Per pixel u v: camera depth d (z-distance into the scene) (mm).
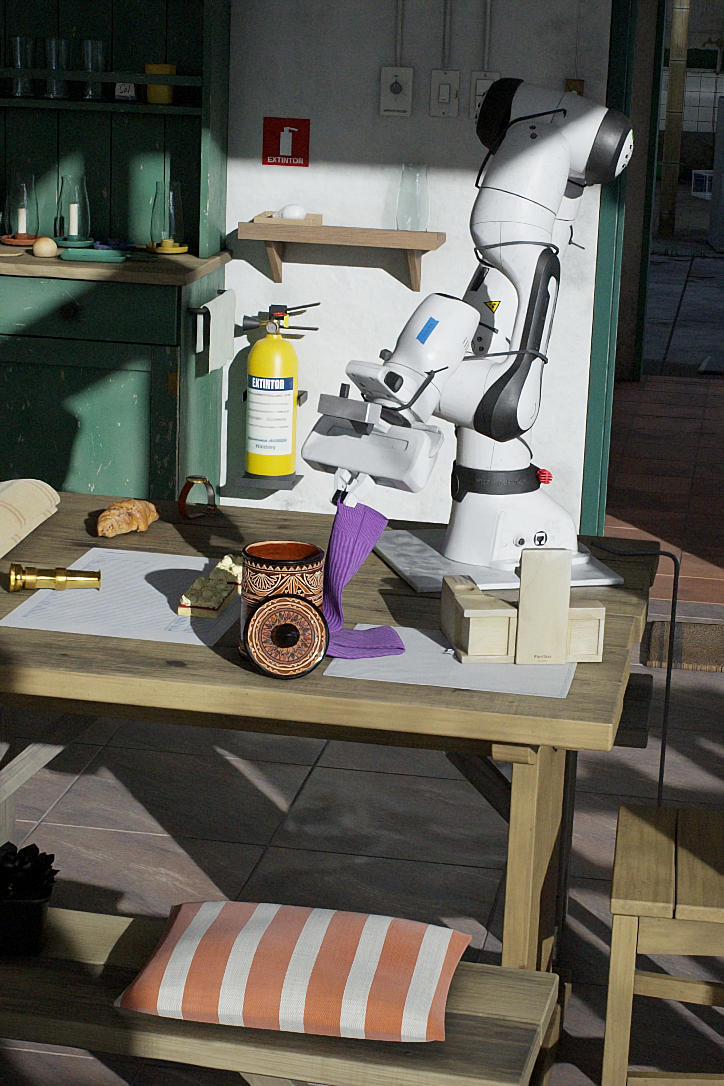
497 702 2799
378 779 4715
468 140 5749
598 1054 3575
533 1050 2621
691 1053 3590
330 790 4644
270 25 5764
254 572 2885
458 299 3003
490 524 3358
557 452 5905
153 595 3194
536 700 2812
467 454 3363
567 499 5931
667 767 4848
